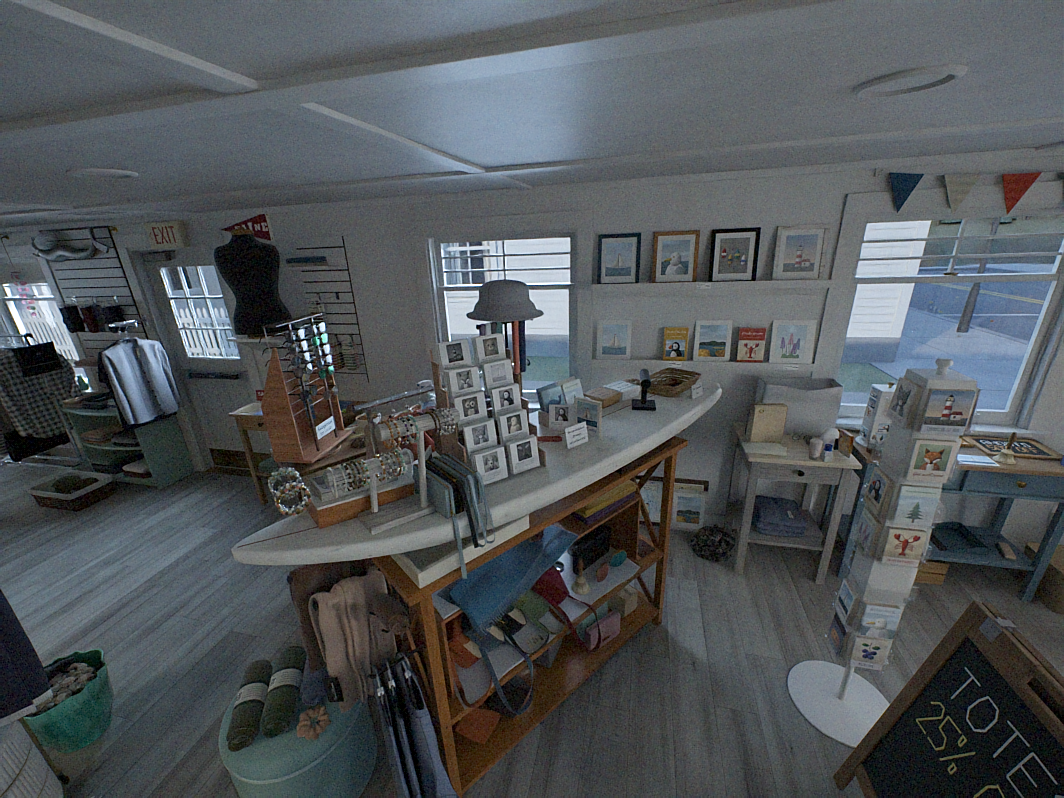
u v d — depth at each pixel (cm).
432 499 126.0
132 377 358.5
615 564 208.6
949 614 235.7
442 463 132.2
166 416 392.1
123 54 61.8
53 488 382.5
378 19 58.6
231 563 300.5
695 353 271.5
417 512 122.2
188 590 278.4
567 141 140.9
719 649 222.4
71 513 368.8
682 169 220.2
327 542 110.7
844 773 163.7
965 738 125.4
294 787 147.8
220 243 331.6
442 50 68.9
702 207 246.7
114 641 244.0
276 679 160.0
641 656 220.7
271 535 111.6
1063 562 248.5
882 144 175.3
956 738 127.9
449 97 91.9
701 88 94.0
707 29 62.1
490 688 155.8
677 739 184.1
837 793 164.2
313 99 83.5
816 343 256.8
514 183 231.6
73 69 69.4
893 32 70.5
